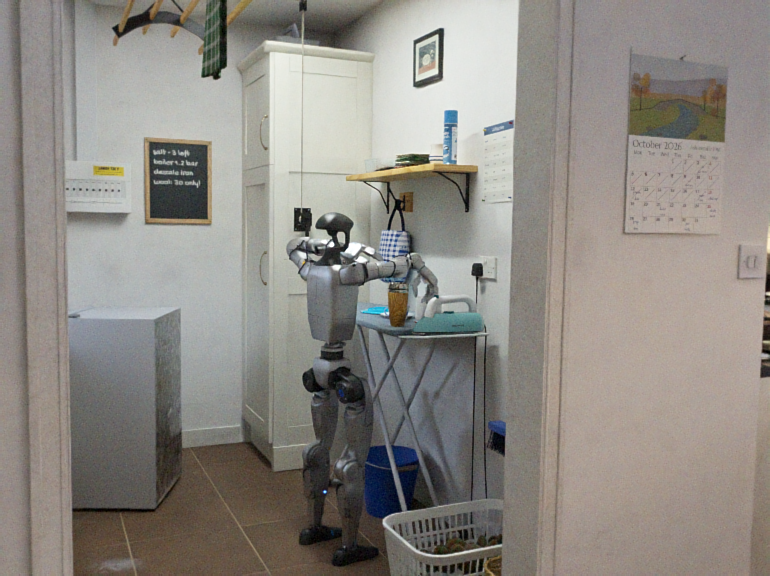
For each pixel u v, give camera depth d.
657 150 1.787
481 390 3.049
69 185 3.907
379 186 3.938
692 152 1.831
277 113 3.794
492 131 2.936
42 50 1.239
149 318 3.309
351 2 3.871
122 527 3.194
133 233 4.139
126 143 4.087
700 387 1.913
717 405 1.942
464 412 3.177
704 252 1.881
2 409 1.269
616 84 1.730
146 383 3.314
